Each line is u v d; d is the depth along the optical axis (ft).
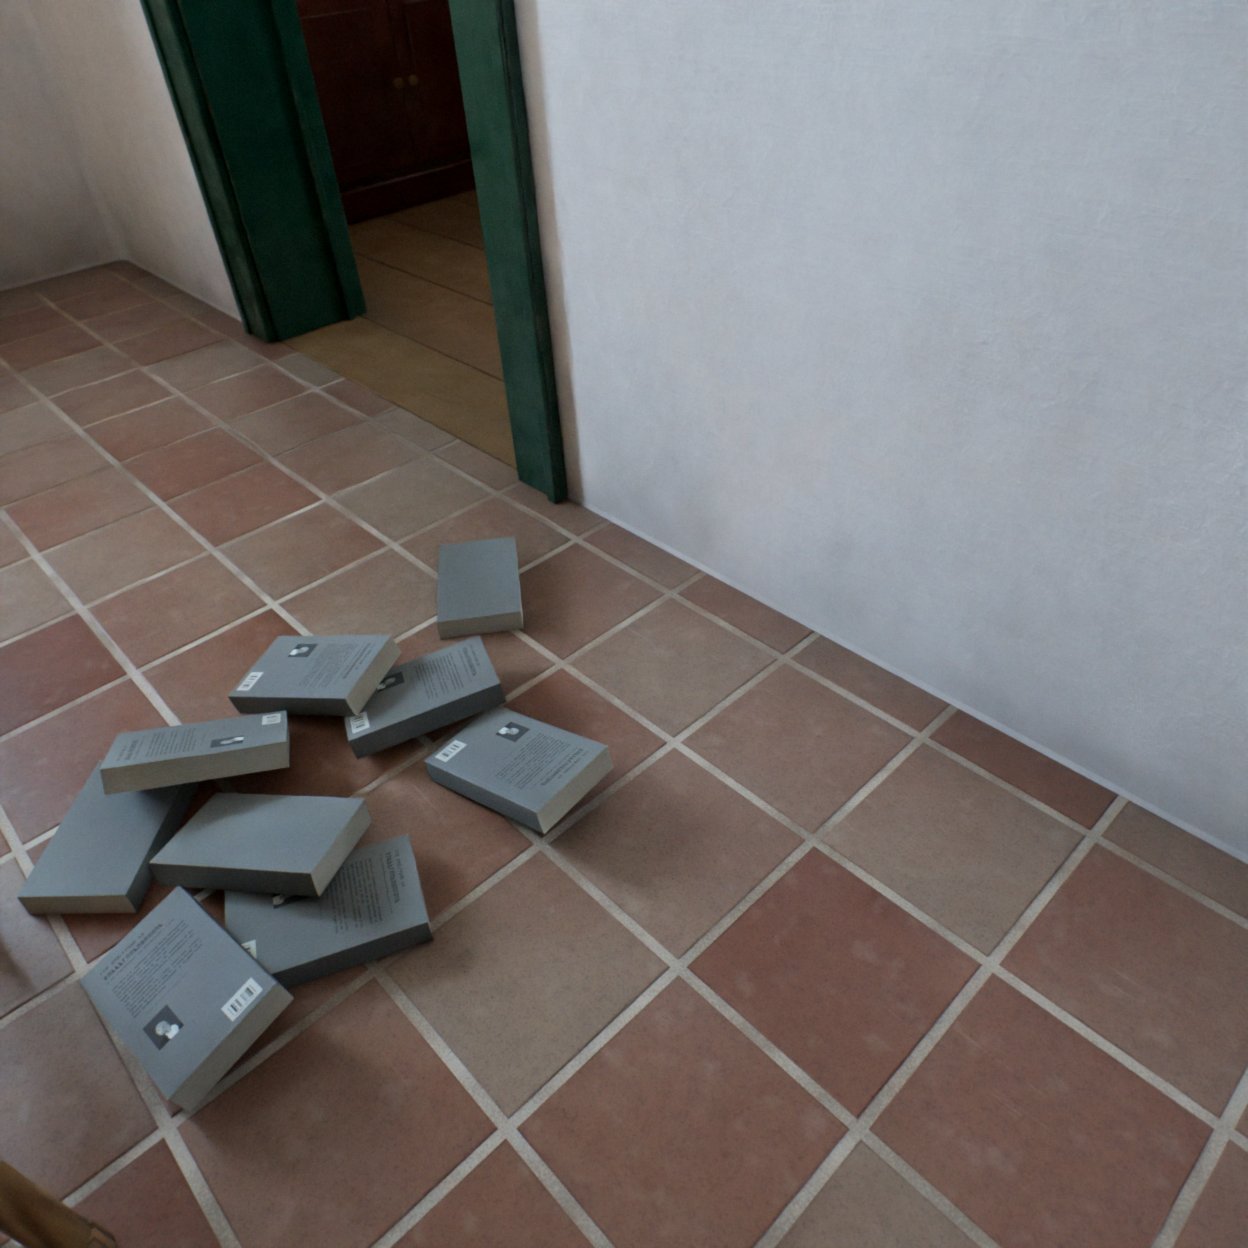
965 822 3.150
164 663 4.034
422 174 9.315
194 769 3.225
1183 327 2.387
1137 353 2.498
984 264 2.693
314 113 6.301
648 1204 2.303
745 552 4.073
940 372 2.960
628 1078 2.546
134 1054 2.533
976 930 2.836
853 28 2.654
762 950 2.822
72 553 4.753
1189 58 2.121
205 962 2.681
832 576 3.746
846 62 2.715
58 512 5.078
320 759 3.540
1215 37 2.069
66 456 5.585
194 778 3.230
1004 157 2.515
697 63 3.090
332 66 8.357
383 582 4.413
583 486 4.768
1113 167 2.335
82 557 4.719
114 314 7.449
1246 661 2.669
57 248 8.206
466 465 5.246
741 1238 2.235
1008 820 3.146
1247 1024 2.567
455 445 5.438
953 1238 2.211
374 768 3.489
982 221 2.639
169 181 6.935
